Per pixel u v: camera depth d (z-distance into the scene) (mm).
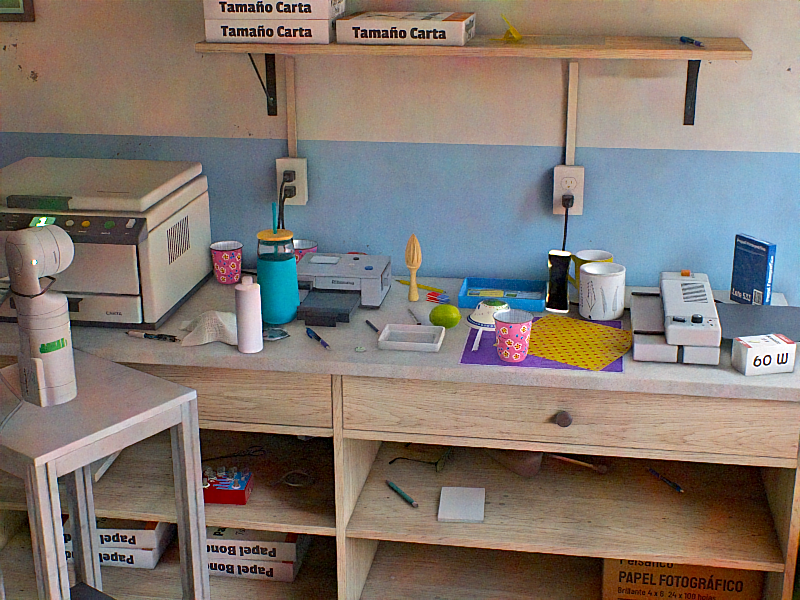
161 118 2937
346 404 2455
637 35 2684
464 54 2506
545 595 2772
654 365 2380
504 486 2739
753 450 2339
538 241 2879
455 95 2796
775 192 2746
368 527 2563
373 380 2427
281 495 2704
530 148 2808
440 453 2905
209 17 2584
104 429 2091
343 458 2501
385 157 2874
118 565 2901
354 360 2415
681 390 2307
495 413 2406
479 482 2759
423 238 2925
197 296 2816
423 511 2629
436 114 2819
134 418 2143
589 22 2692
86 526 2580
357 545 2710
